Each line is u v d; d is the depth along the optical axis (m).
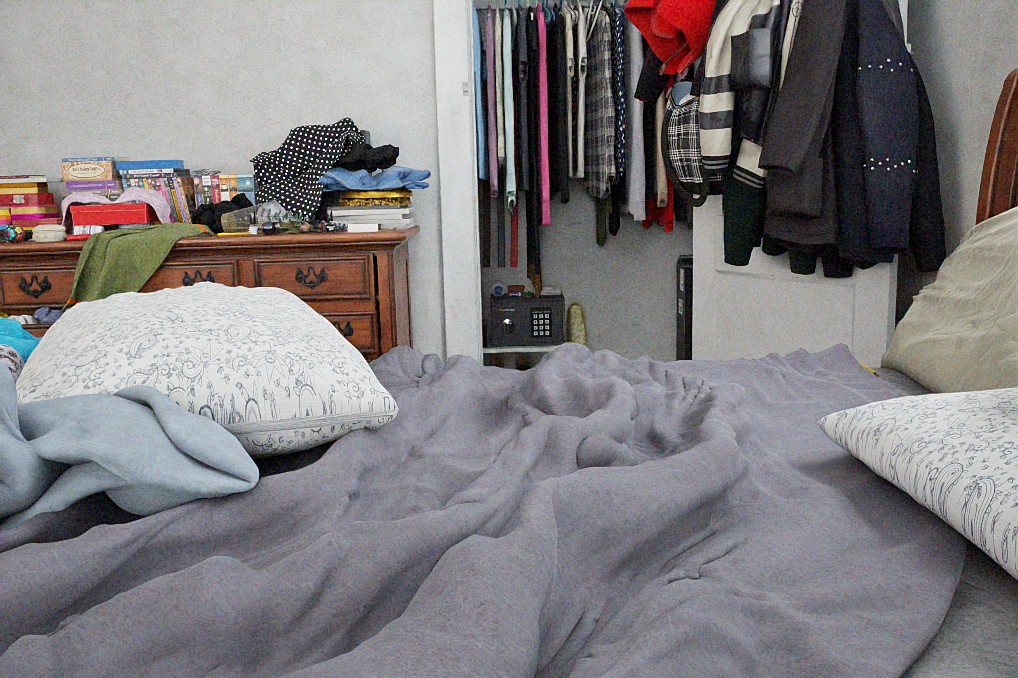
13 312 2.715
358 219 2.800
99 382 1.057
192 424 0.983
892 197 2.177
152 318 1.175
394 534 0.745
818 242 2.323
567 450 1.051
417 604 0.638
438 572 0.660
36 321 2.671
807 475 1.102
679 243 3.859
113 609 0.657
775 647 0.685
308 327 1.247
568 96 3.214
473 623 0.601
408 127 3.067
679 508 0.849
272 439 1.119
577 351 1.721
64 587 0.718
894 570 0.818
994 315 1.407
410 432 1.238
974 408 0.966
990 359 1.348
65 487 0.848
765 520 0.943
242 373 1.107
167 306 1.223
